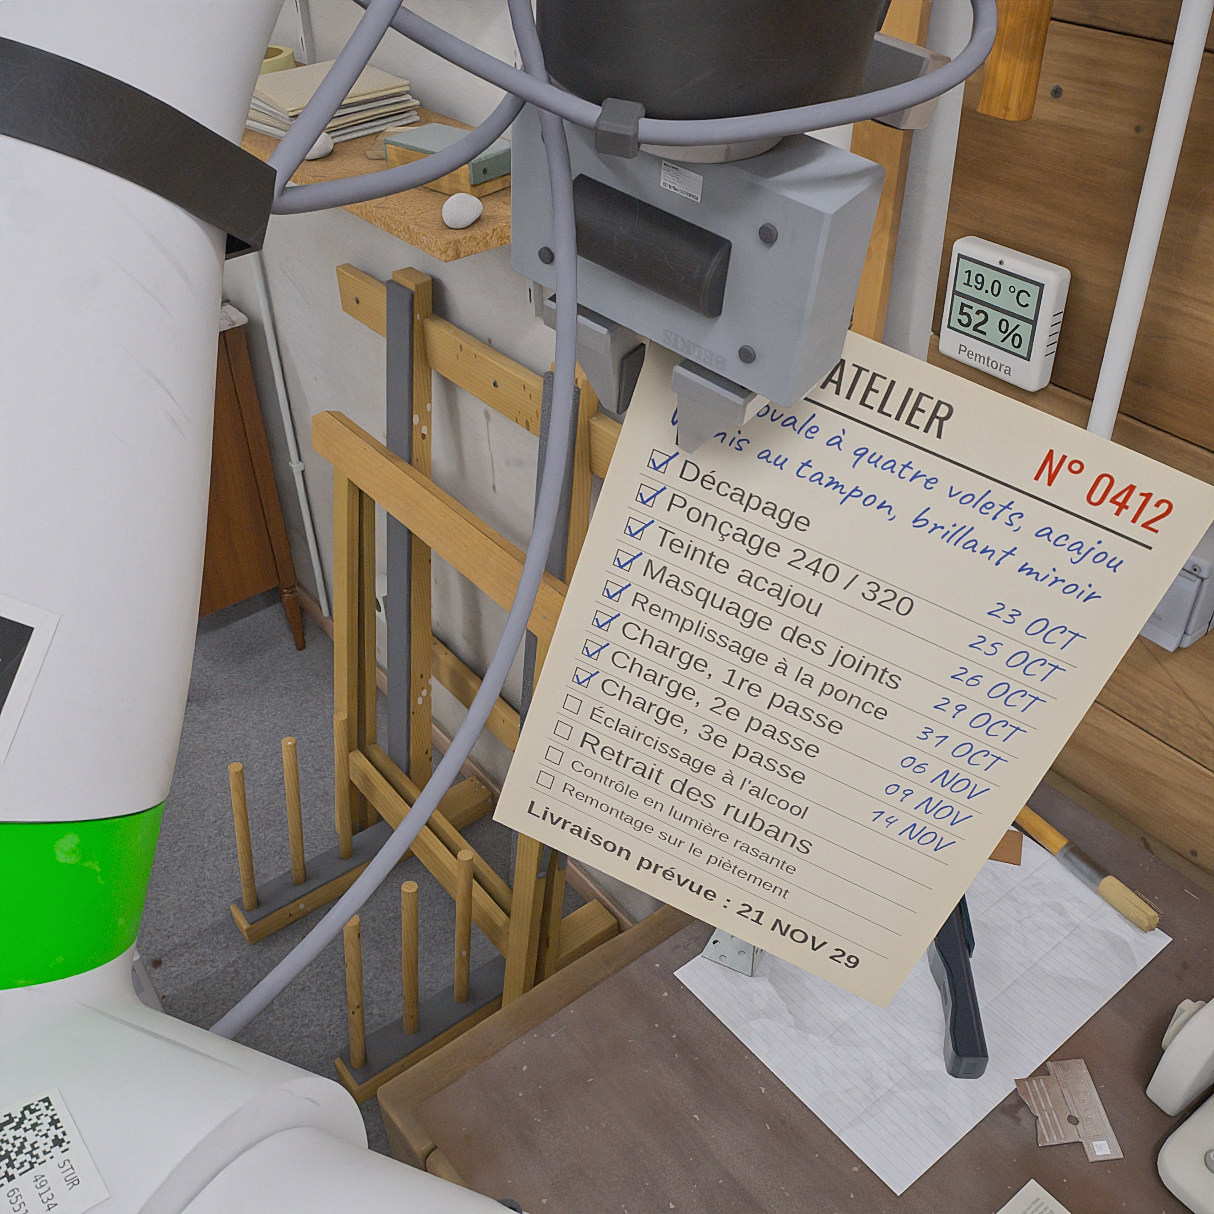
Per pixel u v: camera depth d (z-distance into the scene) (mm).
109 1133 212
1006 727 481
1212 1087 768
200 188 256
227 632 2612
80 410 234
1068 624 452
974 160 845
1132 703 922
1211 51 691
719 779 542
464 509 1584
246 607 2682
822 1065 791
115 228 240
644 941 880
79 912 248
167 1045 241
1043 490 432
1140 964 845
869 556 467
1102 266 798
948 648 474
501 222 1104
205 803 2209
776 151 366
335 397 2051
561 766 570
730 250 376
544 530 390
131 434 244
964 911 864
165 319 252
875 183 362
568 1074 792
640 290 410
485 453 1683
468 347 1521
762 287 377
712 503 480
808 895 556
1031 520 439
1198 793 903
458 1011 1786
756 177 356
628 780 560
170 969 1918
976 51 330
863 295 971
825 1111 765
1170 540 424
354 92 1311
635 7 308
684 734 537
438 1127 766
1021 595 453
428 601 1837
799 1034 810
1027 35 709
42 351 229
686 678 523
